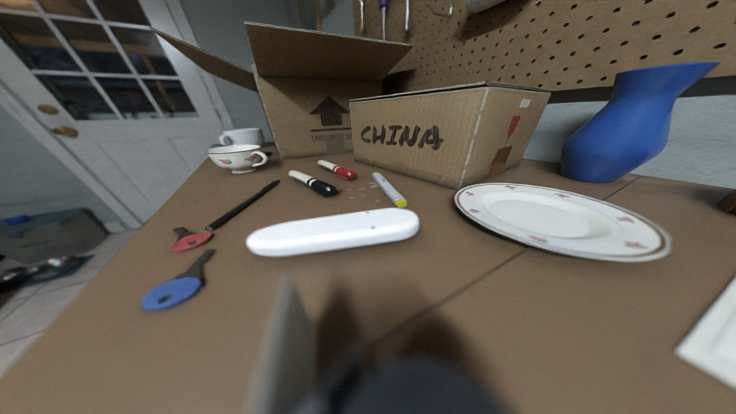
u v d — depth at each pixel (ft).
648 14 0.764
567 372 0.247
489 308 0.329
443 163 0.825
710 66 0.590
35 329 2.519
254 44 0.918
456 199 0.646
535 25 1.038
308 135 1.515
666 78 0.631
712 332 0.283
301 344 0.222
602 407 0.217
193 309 0.343
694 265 0.405
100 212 4.401
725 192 0.733
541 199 0.666
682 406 0.216
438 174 0.868
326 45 1.000
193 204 0.767
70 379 0.254
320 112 1.464
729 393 0.225
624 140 0.724
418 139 0.877
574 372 0.247
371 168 1.199
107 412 0.224
